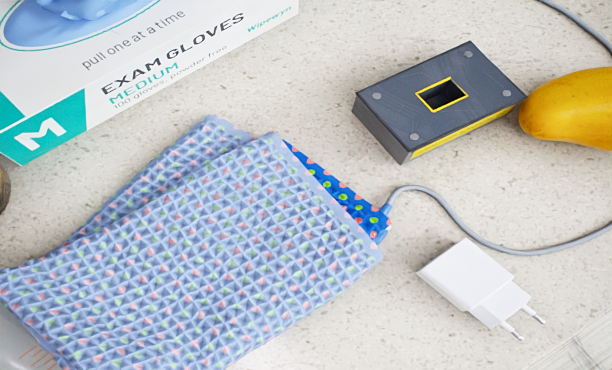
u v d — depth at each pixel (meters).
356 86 0.501
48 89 0.427
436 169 0.481
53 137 0.466
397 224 0.468
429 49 0.512
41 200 0.471
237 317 0.419
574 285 0.456
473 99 0.455
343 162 0.482
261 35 0.514
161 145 0.485
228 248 0.437
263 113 0.493
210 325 0.418
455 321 0.447
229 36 0.485
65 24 0.439
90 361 0.380
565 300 0.453
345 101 0.497
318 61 0.507
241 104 0.496
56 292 0.412
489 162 0.483
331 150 0.485
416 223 0.468
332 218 0.443
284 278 0.428
